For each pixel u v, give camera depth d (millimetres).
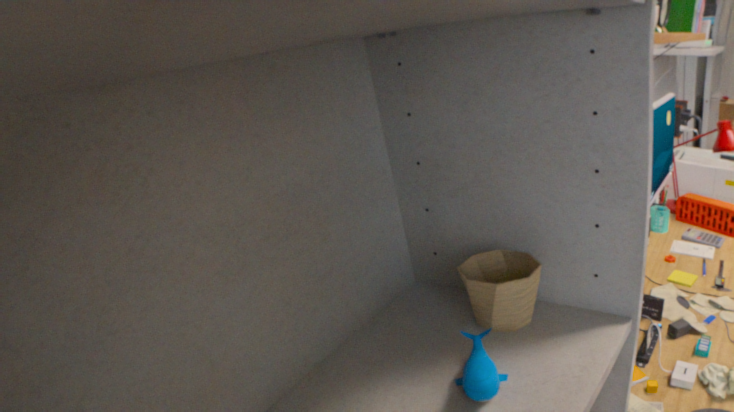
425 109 461
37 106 228
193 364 400
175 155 313
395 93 458
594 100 379
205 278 383
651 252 1548
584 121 400
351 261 538
